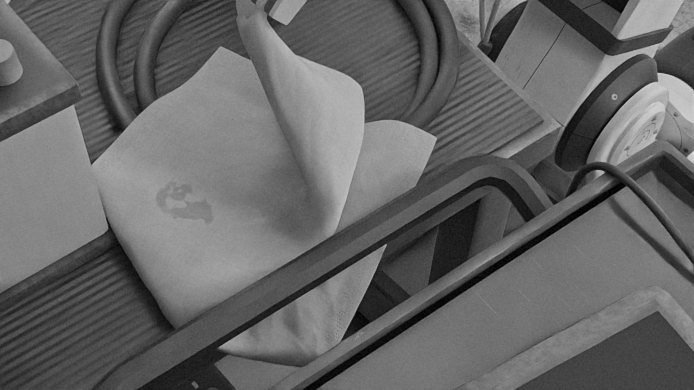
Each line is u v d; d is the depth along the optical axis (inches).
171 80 32.04
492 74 32.67
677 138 59.46
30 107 23.19
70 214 26.80
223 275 27.05
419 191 27.30
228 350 27.34
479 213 33.83
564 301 25.60
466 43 33.55
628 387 22.79
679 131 59.03
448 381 24.33
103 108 31.35
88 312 27.67
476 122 31.62
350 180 27.29
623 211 27.11
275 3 24.55
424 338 24.91
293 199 28.39
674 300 24.26
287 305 28.18
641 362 23.12
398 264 59.03
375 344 24.27
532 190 27.93
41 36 32.77
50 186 25.57
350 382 24.22
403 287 58.24
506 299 25.57
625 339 23.41
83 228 27.54
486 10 80.41
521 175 28.02
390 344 24.69
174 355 24.58
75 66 32.18
